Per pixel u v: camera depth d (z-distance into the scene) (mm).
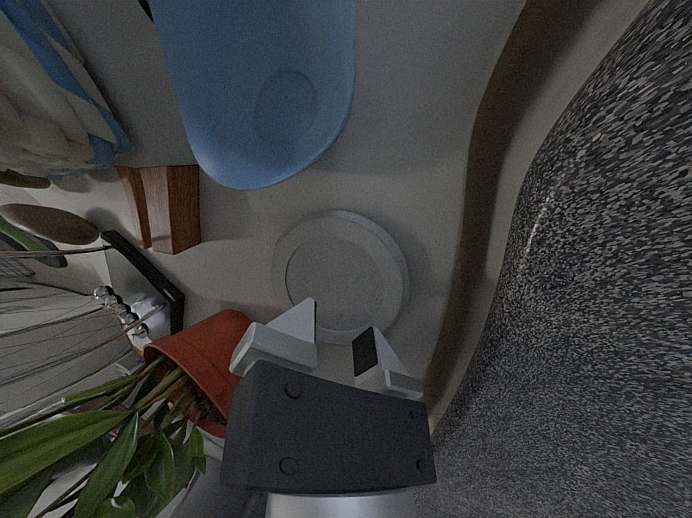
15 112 130
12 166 179
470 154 186
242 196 168
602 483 104
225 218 181
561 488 114
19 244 1892
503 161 115
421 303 158
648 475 94
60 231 233
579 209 61
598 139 56
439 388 224
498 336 91
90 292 2246
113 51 149
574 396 87
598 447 95
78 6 146
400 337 176
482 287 149
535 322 79
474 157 173
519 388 95
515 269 78
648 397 80
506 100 127
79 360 1605
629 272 64
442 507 173
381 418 94
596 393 84
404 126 111
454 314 230
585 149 58
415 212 134
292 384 80
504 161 113
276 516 59
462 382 122
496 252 125
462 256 224
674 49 52
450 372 197
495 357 94
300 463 64
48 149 144
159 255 235
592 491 108
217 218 184
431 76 96
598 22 87
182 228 172
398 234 144
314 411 80
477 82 93
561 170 60
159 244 174
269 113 127
